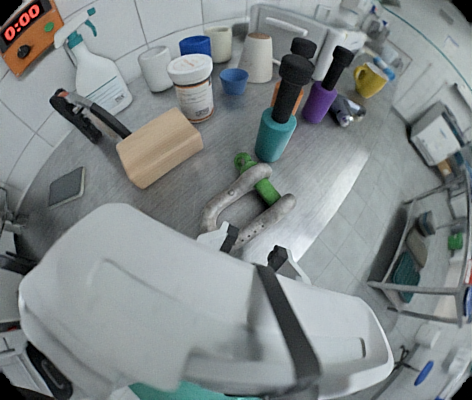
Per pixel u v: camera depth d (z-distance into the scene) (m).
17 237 0.189
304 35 0.244
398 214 1.225
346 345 0.054
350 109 0.314
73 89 0.223
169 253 0.070
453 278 0.933
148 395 0.185
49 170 0.259
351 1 0.350
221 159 0.274
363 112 0.305
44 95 0.158
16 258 0.126
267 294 0.065
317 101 0.251
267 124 0.194
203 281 0.065
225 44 0.313
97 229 0.059
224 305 0.059
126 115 0.304
